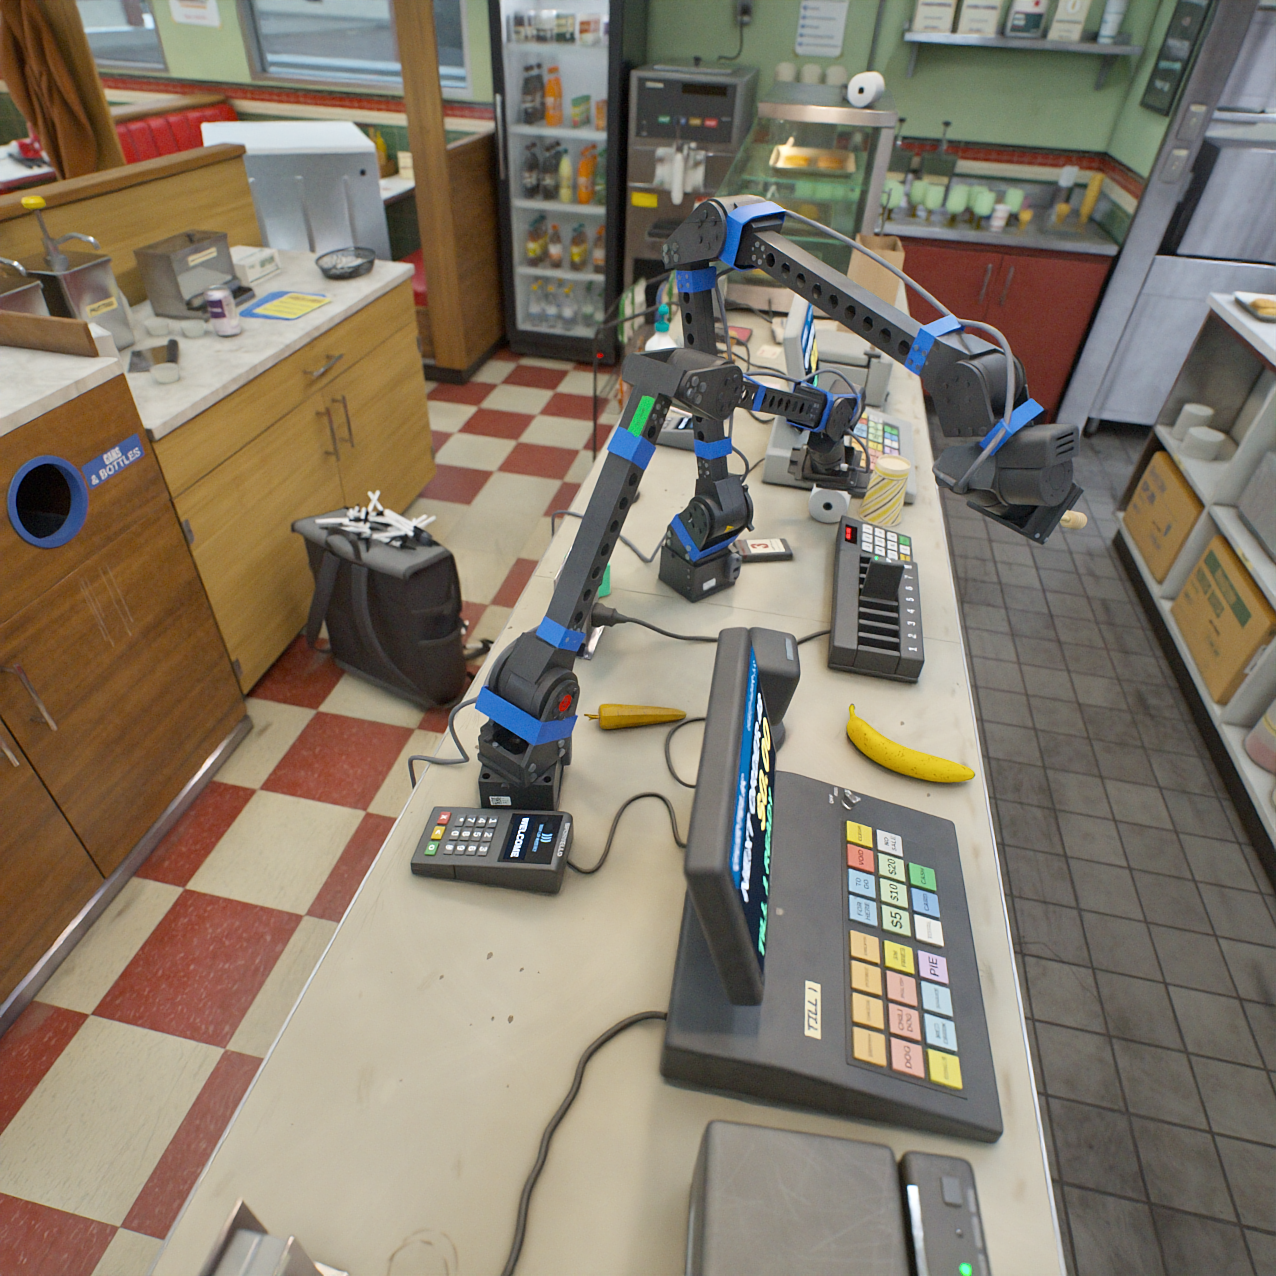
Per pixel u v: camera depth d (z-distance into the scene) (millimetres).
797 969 756
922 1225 545
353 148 3098
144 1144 1483
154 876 1912
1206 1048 1706
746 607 1304
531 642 895
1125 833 2138
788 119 2121
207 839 1999
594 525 871
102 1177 1441
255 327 2238
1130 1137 1566
